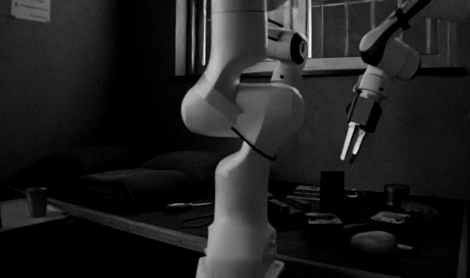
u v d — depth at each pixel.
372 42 0.985
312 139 1.731
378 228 0.998
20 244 1.013
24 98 1.730
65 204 1.311
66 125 1.944
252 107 0.744
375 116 1.115
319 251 0.920
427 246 0.930
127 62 2.282
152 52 2.196
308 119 1.735
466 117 1.394
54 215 1.160
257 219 0.774
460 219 1.153
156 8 2.163
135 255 1.171
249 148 0.752
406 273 0.776
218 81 0.747
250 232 0.752
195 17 2.180
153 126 2.225
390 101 1.544
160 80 2.176
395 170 1.550
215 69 0.747
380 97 1.107
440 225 1.100
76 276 1.152
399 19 0.926
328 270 0.820
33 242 1.048
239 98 0.754
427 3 0.881
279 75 1.199
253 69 1.977
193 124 0.789
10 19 1.635
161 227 1.097
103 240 1.249
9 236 0.956
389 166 1.562
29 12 1.713
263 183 0.783
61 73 1.899
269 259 0.744
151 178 1.356
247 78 1.883
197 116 0.775
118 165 1.709
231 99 0.756
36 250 1.056
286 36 1.126
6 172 1.666
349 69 1.599
